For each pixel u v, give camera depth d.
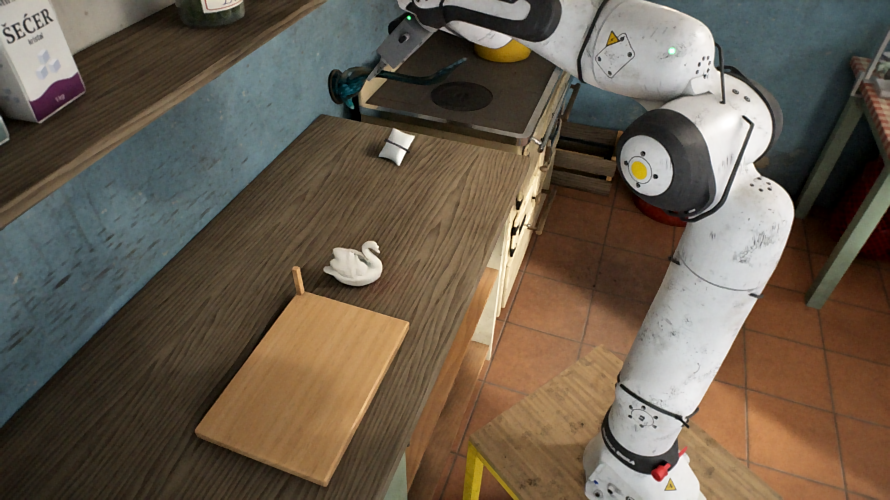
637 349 0.778
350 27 1.776
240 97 1.353
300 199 1.420
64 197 0.966
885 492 1.783
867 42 2.368
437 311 1.157
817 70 2.504
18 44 0.696
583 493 1.018
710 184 0.601
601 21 0.669
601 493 1.011
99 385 1.013
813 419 1.979
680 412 0.735
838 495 1.776
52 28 0.739
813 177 2.658
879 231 2.475
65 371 1.033
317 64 1.646
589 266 2.534
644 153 0.605
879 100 2.085
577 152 3.060
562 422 1.123
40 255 0.948
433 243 1.308
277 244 1.297
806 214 2.782
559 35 0.697
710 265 0.658
